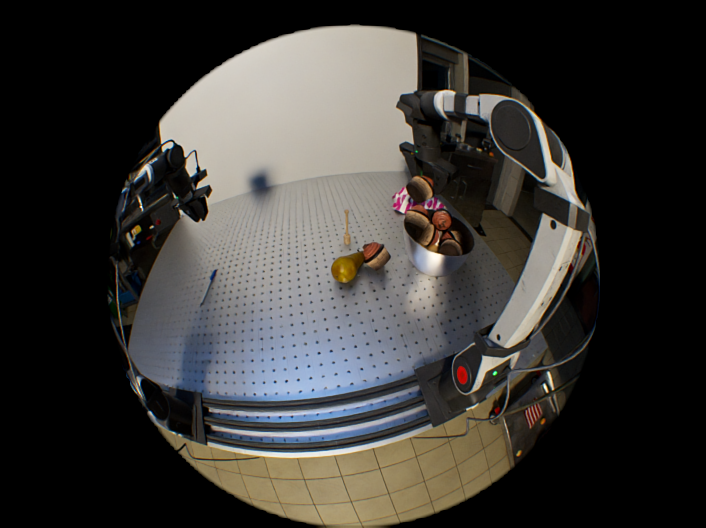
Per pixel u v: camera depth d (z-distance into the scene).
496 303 0.485
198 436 0.219
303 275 0.550
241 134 0.686
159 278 0.543
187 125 0.499
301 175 0.951
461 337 0.425
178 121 0.446
